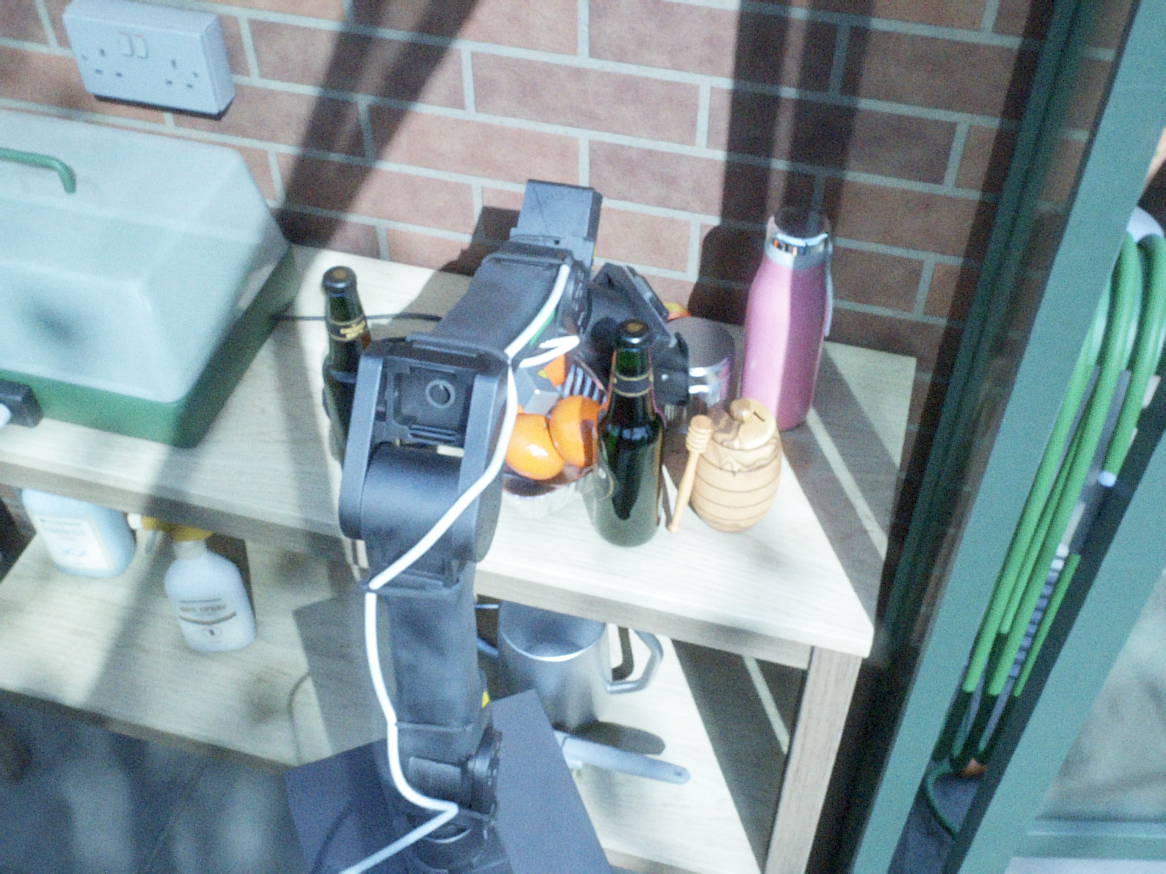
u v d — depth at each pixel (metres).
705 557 1.129
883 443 1.220
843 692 1.130
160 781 1.843
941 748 1.529
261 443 1.224
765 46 1.112
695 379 1.175
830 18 1.078
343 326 1.048
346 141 1.314
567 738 1.475
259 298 1.281
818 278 1.110
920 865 1.756
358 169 1.336
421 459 0.785
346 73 1.254
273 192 1.391
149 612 1.679
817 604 1.094
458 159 1.291
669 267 1.314
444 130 1.270
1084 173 0.666
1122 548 0.802
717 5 1.098
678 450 1.214
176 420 1.186
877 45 1.084
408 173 1.321
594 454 1.074
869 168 1.169
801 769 1.239
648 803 1.493
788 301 1.115
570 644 1.637
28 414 1.213
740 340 1.318
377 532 0.783
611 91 1.186
